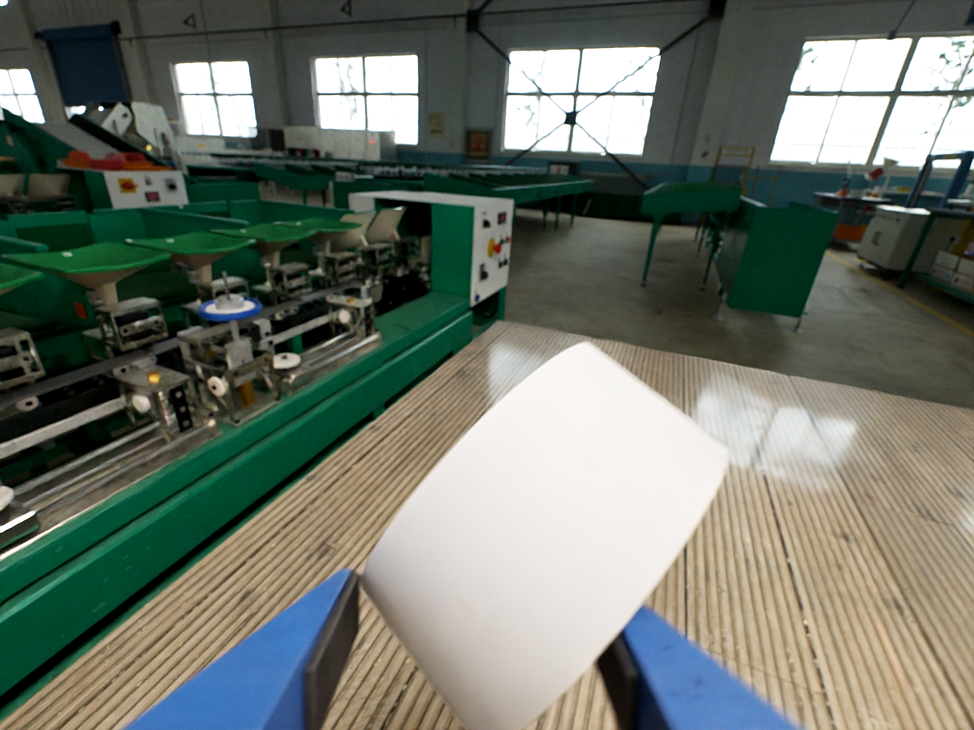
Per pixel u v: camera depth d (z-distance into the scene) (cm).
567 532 8.9
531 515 9.2
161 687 29.2
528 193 545.4
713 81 876.3
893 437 62.9
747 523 45.8
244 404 74.1
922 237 464.5
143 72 1467.7
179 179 220.6
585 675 31.2
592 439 10.0
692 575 39.5
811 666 32.7
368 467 50.8
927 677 32.4
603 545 8.8
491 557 9.1
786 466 55.2
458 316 140.5
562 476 9.4
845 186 776.1
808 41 828.6
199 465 64.4
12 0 1590.7
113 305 67.3
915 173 825.4
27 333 56.3
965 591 39.5
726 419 65.1
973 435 64.6
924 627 36.0
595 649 8.2
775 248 307.1
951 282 429.5
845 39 808.2
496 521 9.3
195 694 7.2
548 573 8.8
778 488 51.2
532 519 9.1
